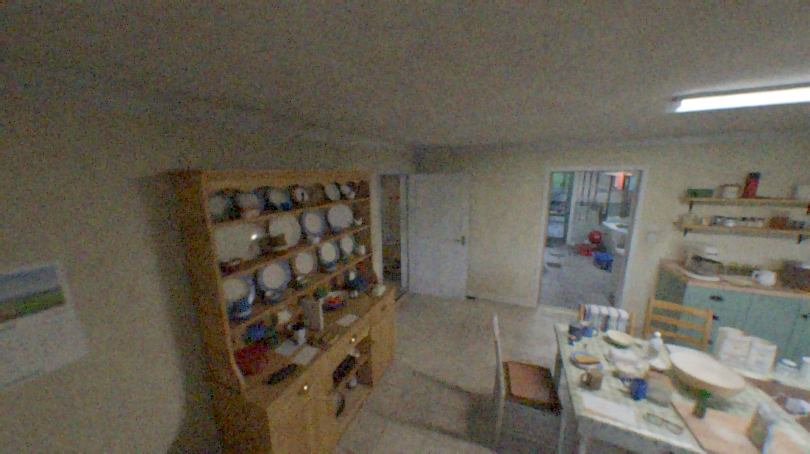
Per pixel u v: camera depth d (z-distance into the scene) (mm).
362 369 2307
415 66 885
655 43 749
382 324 2417
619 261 3663
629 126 2184
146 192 1177
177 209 1288
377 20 615
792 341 2377
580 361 1659
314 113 1555
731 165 2710
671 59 860
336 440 1851
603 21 634
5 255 863
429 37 696
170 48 740
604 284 4540
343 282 2556
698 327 2111
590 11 593
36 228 915
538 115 1696
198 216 1209
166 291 1270
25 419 923
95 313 1058
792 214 2600
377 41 713
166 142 1231
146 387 1226
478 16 605
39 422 951
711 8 590
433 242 3991
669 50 795
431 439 1947
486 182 3754
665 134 2727
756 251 2752
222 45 726
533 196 3533
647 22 641
